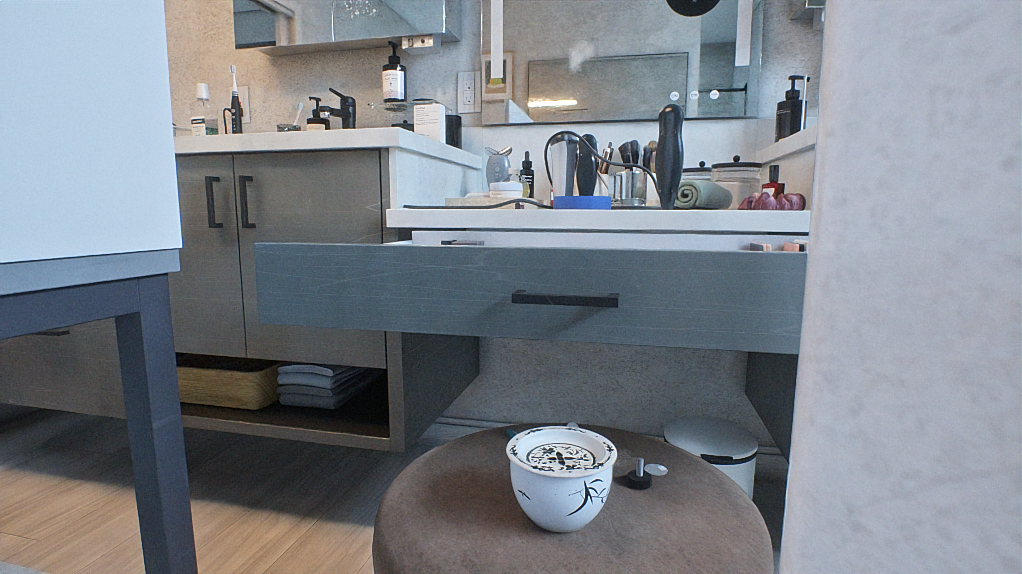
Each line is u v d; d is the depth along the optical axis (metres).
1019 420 0.058
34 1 0.488
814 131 0.916
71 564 1.098
